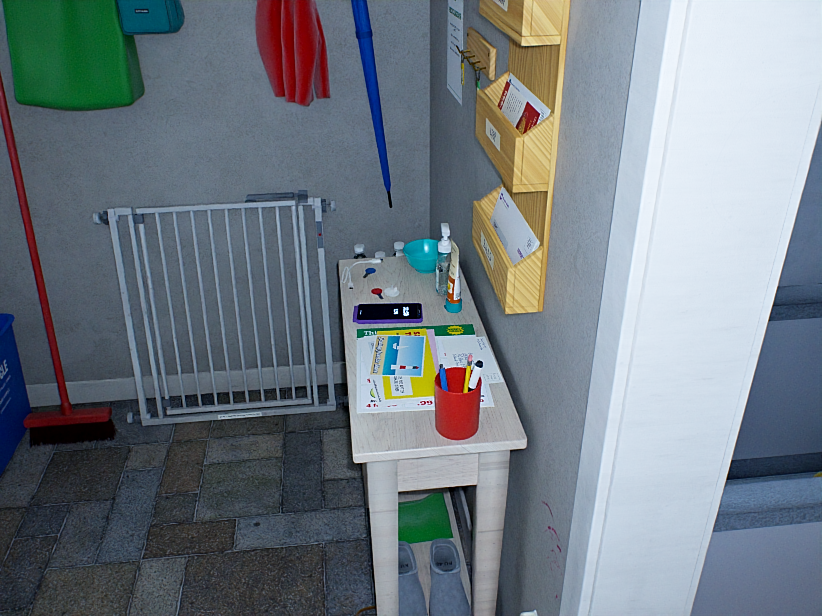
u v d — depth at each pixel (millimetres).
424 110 2333
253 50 2187
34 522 2201
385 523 1365
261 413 2614
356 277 1803
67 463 2424
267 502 2261
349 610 1922
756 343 851
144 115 2242
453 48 1835
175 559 2074
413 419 1324
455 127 1888
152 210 2361
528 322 1289
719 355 846
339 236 2511
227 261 2509
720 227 764
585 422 967
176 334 2624
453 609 1649
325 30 2182
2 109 2133
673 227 757
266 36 2113
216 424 2590
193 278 2525
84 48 2037
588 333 980
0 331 2377
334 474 2364
